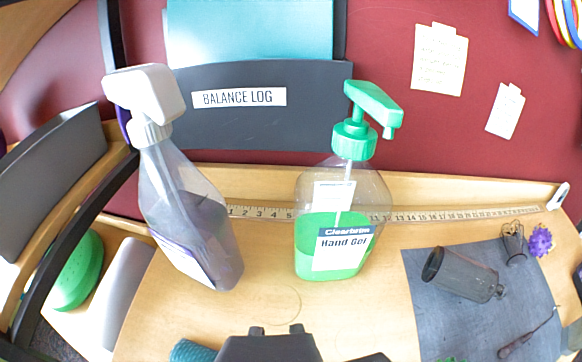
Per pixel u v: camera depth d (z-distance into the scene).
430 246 0.289
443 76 0.241
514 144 0.274
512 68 0.190
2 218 0.078
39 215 0.146
